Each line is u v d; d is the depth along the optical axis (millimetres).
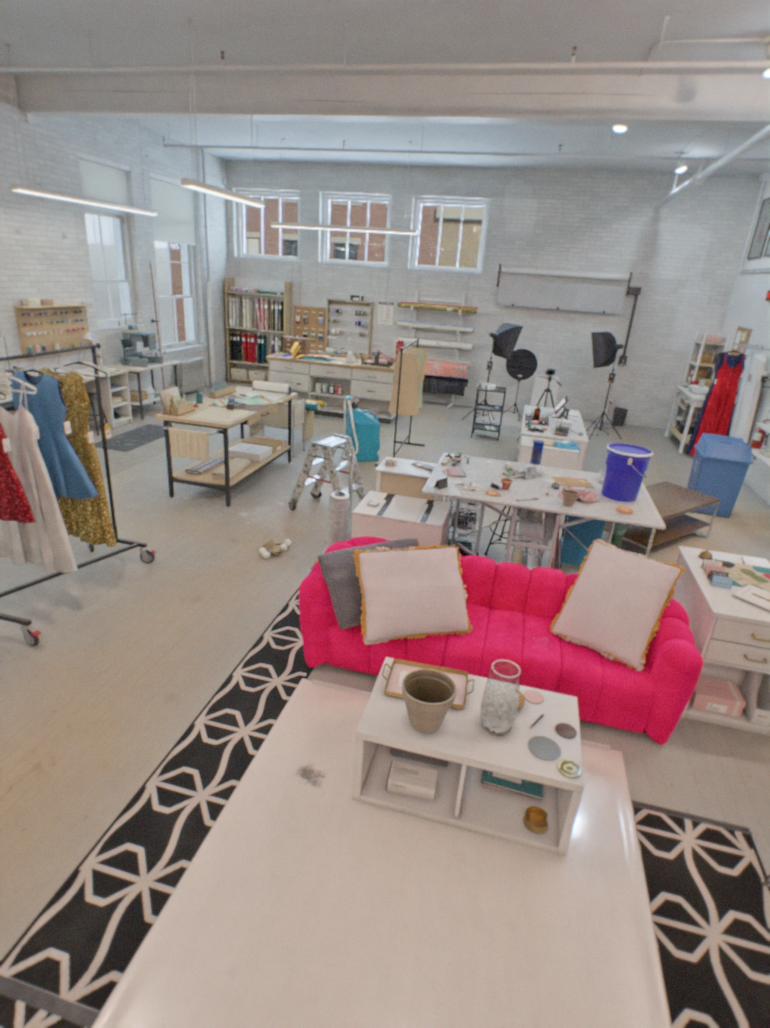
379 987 2068
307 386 9907
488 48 4931
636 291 10077
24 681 3412
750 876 2557
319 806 2748
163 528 5465
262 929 2223
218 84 6189
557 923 2316
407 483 5002
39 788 2742
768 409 7684
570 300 10392
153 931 2187
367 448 7720
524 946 2228
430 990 2070
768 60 4398
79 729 3097
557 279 10465
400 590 3320
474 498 4072
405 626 3290
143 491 6293
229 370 12350
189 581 4596
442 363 11132
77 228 7920
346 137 8594
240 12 4567
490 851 2589
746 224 9494
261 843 2553
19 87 6727
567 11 4168
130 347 8799
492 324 11007
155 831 2571
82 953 2104
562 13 4203
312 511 6083
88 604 4203
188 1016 1953
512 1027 1983
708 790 2992
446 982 2097
